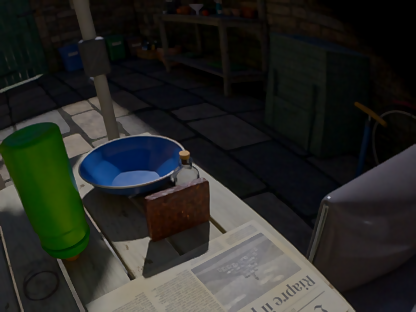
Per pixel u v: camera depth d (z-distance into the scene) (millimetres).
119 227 514
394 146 1531
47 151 324
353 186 485
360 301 625
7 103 3684
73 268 479
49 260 499
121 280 449
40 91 3686
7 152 316
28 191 356
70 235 422
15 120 3047
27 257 513
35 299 457
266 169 1733
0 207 624
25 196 365
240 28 2294
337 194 476
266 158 1806
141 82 3127
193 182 430
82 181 618
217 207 506
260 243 436
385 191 491
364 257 548
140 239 490
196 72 3195
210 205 511
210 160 1860
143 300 414
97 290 446
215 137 2040
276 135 1984
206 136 2065
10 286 482
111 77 3482
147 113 2468
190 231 482
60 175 355
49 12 3522
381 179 496
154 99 2678
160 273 435
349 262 557
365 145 1148
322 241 539
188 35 3174
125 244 489
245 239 445
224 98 2521
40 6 3372
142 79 3209
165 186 561
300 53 1363
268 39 2087
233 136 2024
